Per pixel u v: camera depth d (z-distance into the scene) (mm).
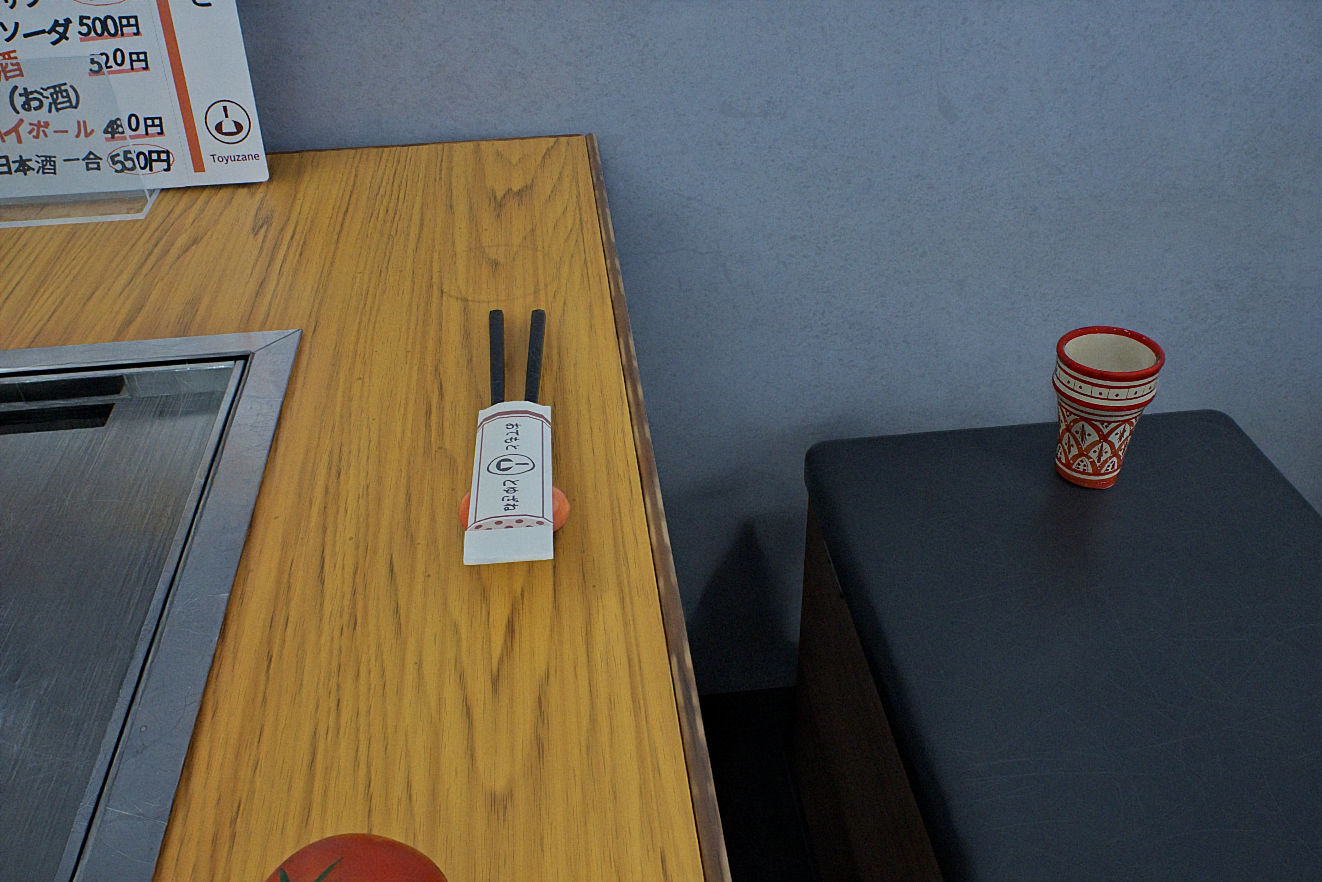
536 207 792
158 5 766
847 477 995
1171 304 1067
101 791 404
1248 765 738
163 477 575
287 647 459
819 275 1010
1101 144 970
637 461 559
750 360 1051
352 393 607
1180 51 932
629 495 533
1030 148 965
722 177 949
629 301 1004
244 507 527
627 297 1001
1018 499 961
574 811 394
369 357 636
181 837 388
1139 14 912
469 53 872
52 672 470
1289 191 1014
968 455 1015
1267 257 1050
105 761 413
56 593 508
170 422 614
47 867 396
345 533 515
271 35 849
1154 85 946
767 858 1187
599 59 885
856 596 890
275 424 580
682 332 1027
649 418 1074
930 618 854
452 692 438
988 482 982
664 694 435
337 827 390
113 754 417
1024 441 1031
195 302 692
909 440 1037
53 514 553
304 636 464
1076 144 968
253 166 821
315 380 618
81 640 484
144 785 402
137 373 627
